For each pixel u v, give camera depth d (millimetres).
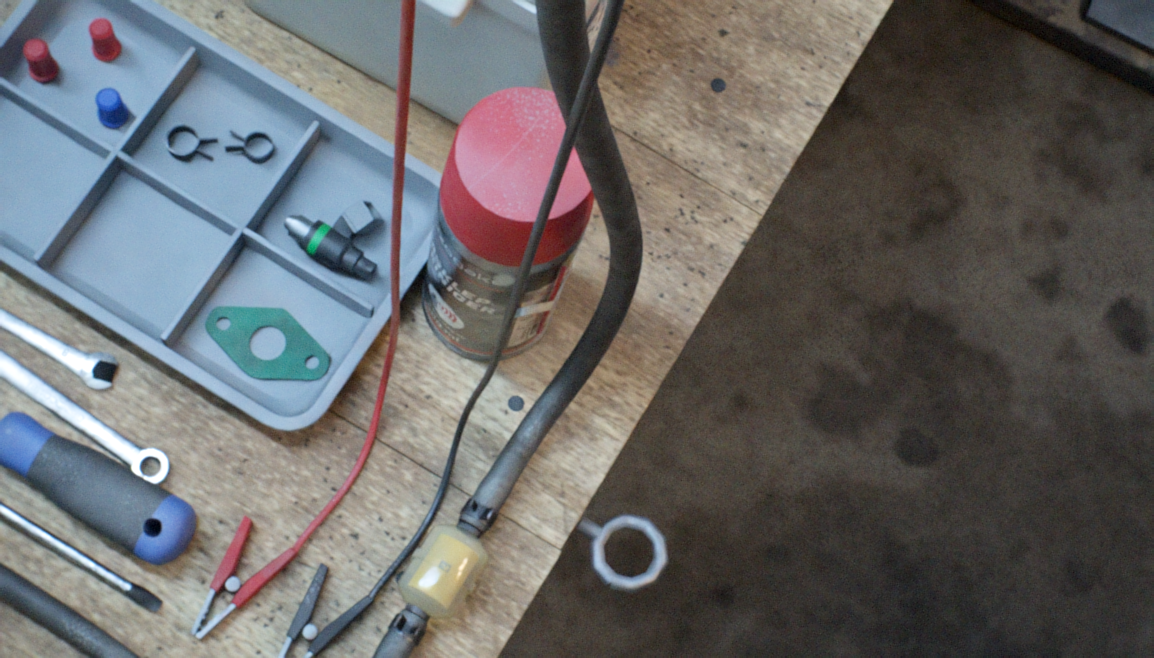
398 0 791
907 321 1811
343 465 839
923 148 1867
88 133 844
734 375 1770
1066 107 1904
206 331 846
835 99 1870
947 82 1893
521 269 577
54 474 794
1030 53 1917
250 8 893
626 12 925
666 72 918
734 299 1792
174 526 790
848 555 1734
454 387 857
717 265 893
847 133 1860
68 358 832
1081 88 1913
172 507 793
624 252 697
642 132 907
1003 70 1906
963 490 1768
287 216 867
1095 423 1807
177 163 867
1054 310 1836
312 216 869
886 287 1818
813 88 927
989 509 1767
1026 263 1847
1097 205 1877
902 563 1739
